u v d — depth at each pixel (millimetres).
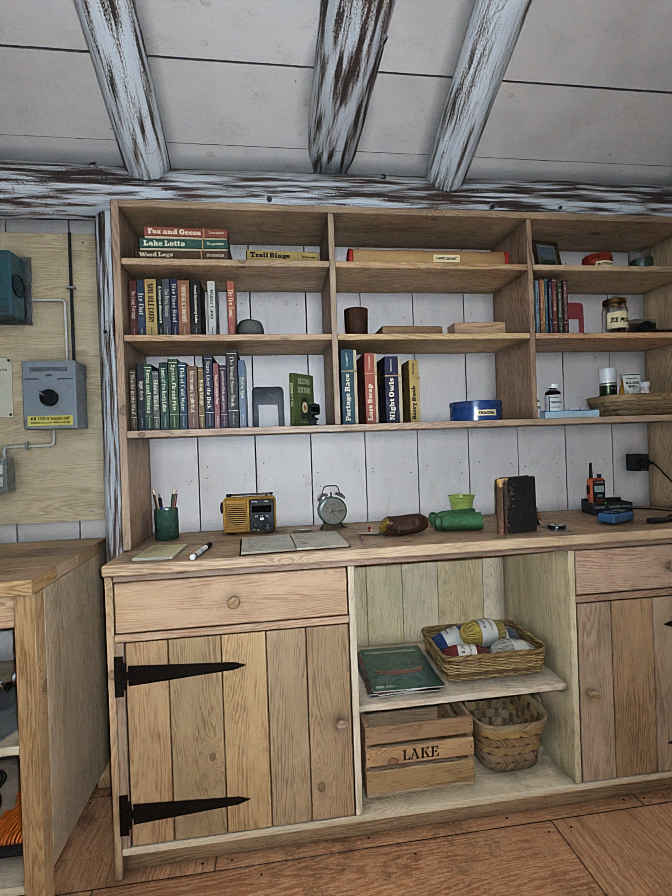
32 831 1060
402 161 1601
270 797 1220
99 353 1527
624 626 1355
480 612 1707
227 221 1432
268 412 1618
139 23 1152
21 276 1476
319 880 1154
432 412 1696
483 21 1176
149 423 1361
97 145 1465
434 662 1487
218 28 1233
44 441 1504
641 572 1362
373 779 1307
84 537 1539
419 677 1387
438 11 1243
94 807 1416
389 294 1675
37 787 1061
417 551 1253
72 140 1445
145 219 1402
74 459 1516
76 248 1518
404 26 1265
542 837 1254
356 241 1608
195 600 1196
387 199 1540
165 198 1456
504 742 1370
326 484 1644
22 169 1393
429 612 1682
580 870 1156
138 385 1363
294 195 1499
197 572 1197
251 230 1498
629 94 1474
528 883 1127
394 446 1677
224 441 1599
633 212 1667
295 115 1440
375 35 1062
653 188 1667
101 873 1194
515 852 1212
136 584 1177
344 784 1246
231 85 1352
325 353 1576
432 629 1593
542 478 1752
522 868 1166
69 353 1515
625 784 1387
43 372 1425
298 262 1389
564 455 1763
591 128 1559
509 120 1512
